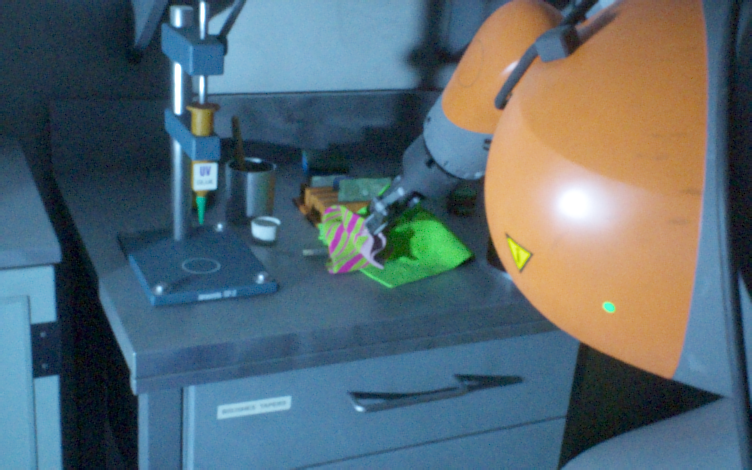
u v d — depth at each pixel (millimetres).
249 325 1049
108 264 1170
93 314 1509
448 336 1135
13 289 1058
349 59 1634
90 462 1605
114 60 1474
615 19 417
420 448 1196
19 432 1124
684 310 367
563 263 390
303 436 1113
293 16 1565
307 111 1599
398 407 1106
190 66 1043
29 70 1429
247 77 1571
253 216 1323
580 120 381
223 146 1102
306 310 1095
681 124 357
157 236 1227
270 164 1349
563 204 381
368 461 1168
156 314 1057
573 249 383
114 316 1059
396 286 1175
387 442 1169
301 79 1611
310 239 1296
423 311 1116
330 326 1063
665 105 363
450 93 1021
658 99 366
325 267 1207
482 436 1233
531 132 396
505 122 421
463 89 995
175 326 1034
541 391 1247
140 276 1116
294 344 1051
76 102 1439
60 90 1457
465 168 1051
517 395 1231
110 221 1300
